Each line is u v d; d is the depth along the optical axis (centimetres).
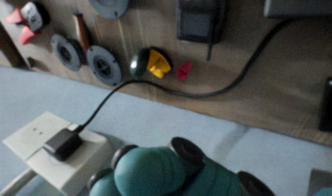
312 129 22.3
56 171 20.8
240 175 5.2
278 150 24.2
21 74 59.6
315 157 22.6
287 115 22.9
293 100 21.3
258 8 17.5
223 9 17.2
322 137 22.2
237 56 21.6
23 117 37.3
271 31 17.7
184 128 29.9
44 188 22.8
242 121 27.3
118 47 31.1
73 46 34.0
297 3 12.1
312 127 22.1
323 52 16.9
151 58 27.1
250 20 18.5
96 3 24.5
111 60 30.5
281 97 21.9
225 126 29.3
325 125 19.7
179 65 26.9
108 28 29.5
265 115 24.6
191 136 28.2
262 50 19.7
